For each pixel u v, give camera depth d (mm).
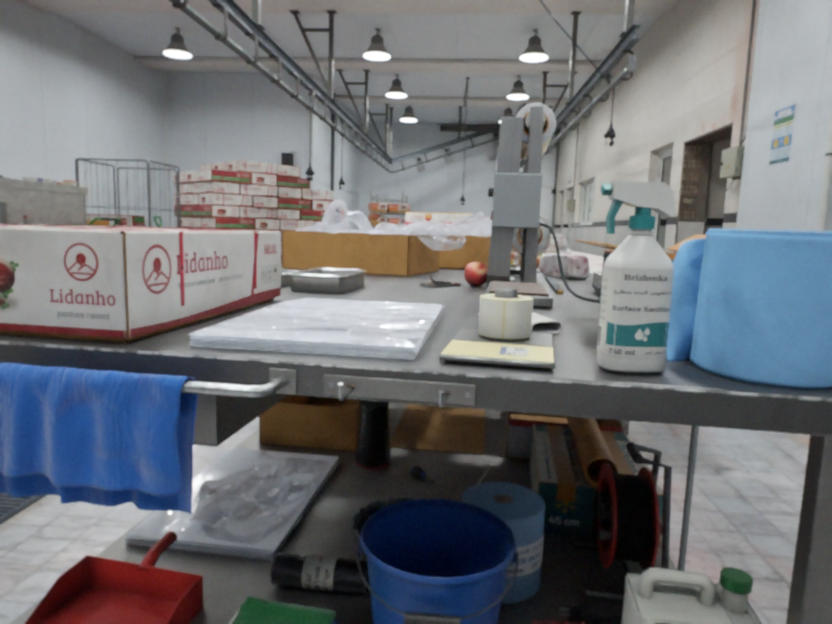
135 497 831
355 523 1482
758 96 5060
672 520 2174
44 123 8674
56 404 792
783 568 1879
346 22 8757
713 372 813
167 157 12216
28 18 8274
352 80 12208
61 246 884
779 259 739
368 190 17330
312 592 1323
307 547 1508
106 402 786
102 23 9145
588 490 1577
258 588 1332
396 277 2266
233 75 11889
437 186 17152
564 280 1722
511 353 848
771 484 2523
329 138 13370
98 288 883
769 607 1677
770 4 4922
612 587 1378
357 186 17095
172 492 795
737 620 921
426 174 17132
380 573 1017
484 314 960
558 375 782
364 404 2003
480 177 17018
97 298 886
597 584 1388
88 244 876
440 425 2469
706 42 6477
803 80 4388
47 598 1210
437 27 8847
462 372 787
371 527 1137
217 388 766
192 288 1058
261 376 832
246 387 762
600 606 1306
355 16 8496
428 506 1230
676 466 2688
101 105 10002
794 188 4447
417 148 17054
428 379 794
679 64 7286
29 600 1606
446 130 16781
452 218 5185
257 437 2274
